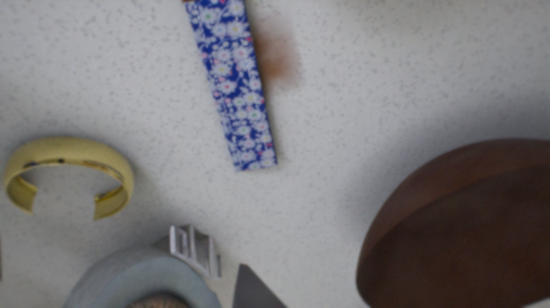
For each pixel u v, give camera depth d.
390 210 0.316
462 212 0.398
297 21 0.258
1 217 0.330
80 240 0.358
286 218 0.375
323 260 0.424
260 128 0.298
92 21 0.243
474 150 0.313
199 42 0.252
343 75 0.287
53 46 0.249
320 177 0.347
